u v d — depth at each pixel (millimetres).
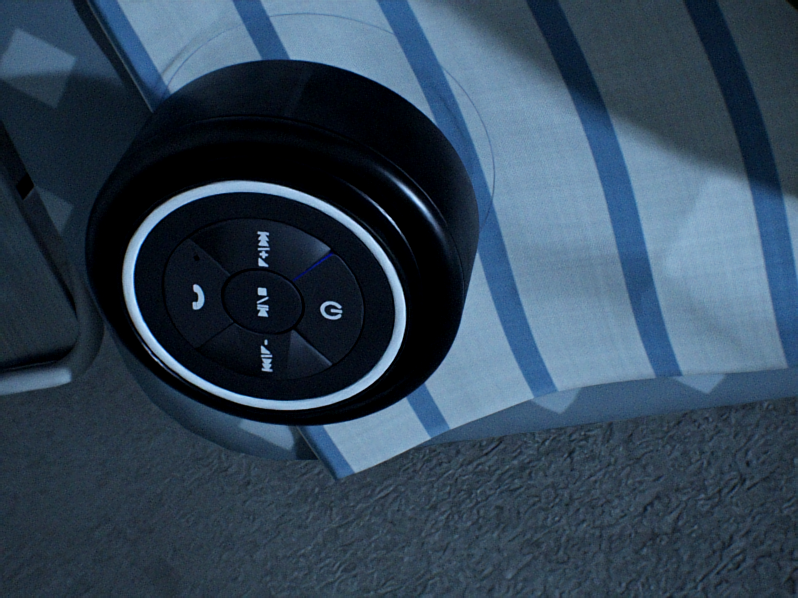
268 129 299
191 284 318
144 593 513
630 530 467
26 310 440
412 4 343
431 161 317
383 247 304
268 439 429
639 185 361
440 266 311
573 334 389
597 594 447
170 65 361
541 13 339
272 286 314
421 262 320
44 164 386
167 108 324
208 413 427
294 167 303
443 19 344
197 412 428
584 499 487
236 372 330
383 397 334
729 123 348
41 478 598
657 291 378
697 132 350
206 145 303
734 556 444
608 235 370
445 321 319
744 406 505
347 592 482
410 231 316
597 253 374
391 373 334
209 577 510
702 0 332
